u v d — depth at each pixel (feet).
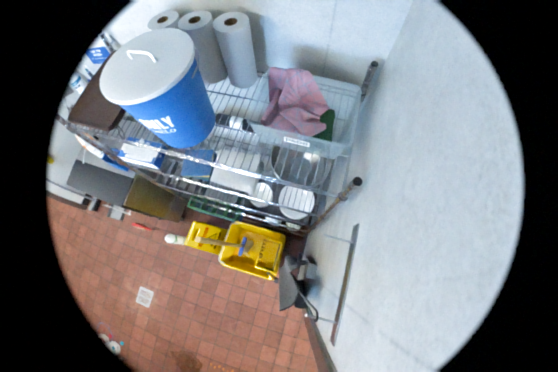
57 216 7.490
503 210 0.466
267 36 2.274
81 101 2.474
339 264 2.055
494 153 0.539
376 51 2.084
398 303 0.860
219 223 7.447
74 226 7.373
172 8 2.124
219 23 1.890
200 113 1.995
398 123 1.425
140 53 1.448
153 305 6.542
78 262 6.918
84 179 4.605
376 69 2.291
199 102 1.902
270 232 6.139
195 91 1.773
